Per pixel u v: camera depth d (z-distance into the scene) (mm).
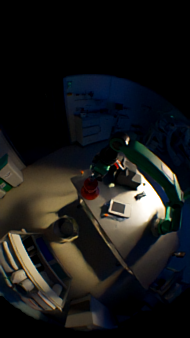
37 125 2772
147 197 730
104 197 710
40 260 853
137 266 542
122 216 649
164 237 616
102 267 1287
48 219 1506
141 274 514
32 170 1829
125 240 612
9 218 1442
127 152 207
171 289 366
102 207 684
